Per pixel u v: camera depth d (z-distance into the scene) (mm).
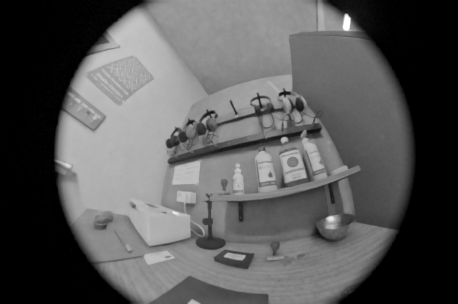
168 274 60
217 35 676
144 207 236
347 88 128
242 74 1447
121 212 242
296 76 450
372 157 95
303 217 267
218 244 255
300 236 230
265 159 333
